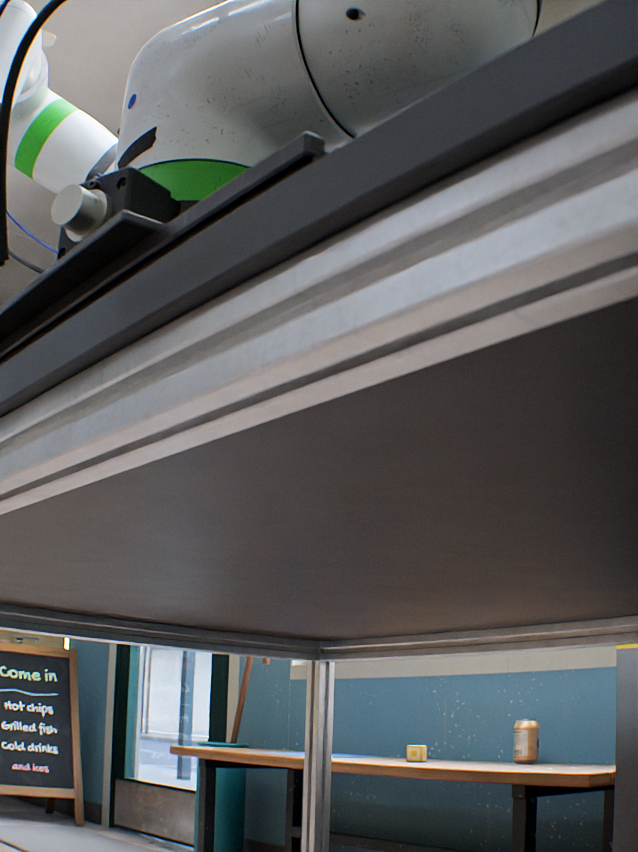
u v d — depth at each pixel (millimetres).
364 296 364
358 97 618
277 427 644
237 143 644
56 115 1364
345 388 426
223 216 472
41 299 606
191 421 499
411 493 811
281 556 1135
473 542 1015
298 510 889
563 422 613
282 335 401
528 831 2080
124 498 868
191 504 881
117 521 971
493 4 569
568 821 2507
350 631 2015
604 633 1700
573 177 305
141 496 857
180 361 482
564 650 2736
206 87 646
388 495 821
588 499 815
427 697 3017
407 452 692
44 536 1074
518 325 352
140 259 524
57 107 1372
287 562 1175
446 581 1289
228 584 1384
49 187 1406
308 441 673
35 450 580
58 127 1360
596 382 540
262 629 2039
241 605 1629
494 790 2732
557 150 302
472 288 324
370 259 370
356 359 406
